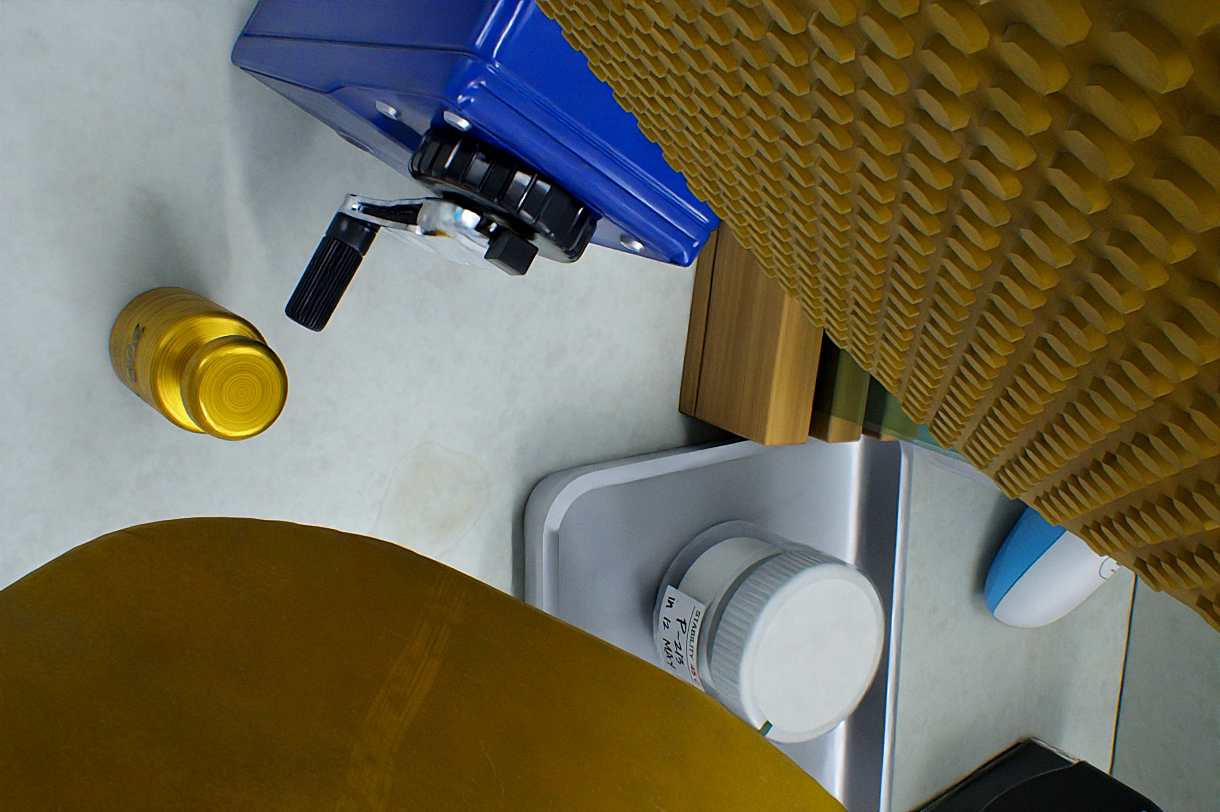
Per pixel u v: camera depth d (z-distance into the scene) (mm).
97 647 97
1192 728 570
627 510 434
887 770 497
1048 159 61
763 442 407
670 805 116
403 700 109
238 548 111
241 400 309
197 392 304
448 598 121
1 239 325
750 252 410
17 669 91
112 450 350
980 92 62
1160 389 70
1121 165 54
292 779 96
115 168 335
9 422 335
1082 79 52
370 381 383
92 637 97
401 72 267
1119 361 74
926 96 66
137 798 88
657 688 128
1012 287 78
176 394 319
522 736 113
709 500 450
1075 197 60
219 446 364
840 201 100
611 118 265
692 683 438
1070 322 74
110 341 342
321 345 373
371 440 387
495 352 401
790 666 422
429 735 108
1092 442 89
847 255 114
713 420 425
